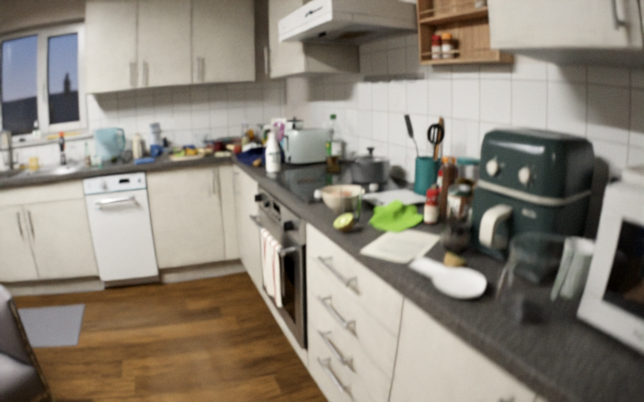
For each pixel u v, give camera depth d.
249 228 2.289
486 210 0.828
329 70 1.915
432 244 0.951
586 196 0.722
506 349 0.496
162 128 2.856
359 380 1.051
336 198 1.201
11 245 2.075
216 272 2.748
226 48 2.614
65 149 2.279
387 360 0.891
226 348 1.889
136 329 2.006
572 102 0.843
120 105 2.704
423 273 0.779
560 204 0.662
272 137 1.920
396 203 1.172
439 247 0.930
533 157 0.684
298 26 1.538
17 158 2.366
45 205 2.139
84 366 1.595
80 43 2.559
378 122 1.870
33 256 2.157
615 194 0.444
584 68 0.780
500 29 0.727
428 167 1.378
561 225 0.676
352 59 1.948
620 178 0.698
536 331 0.524
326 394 1.332
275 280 1.490
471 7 1.159
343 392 1.174
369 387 0.991
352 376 1.097
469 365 0.602
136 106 2.753
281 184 1.640
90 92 2.325
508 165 0.753
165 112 2.848
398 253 0.909
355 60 1.955
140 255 2.441
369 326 0.974
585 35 0.517
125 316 2.134
